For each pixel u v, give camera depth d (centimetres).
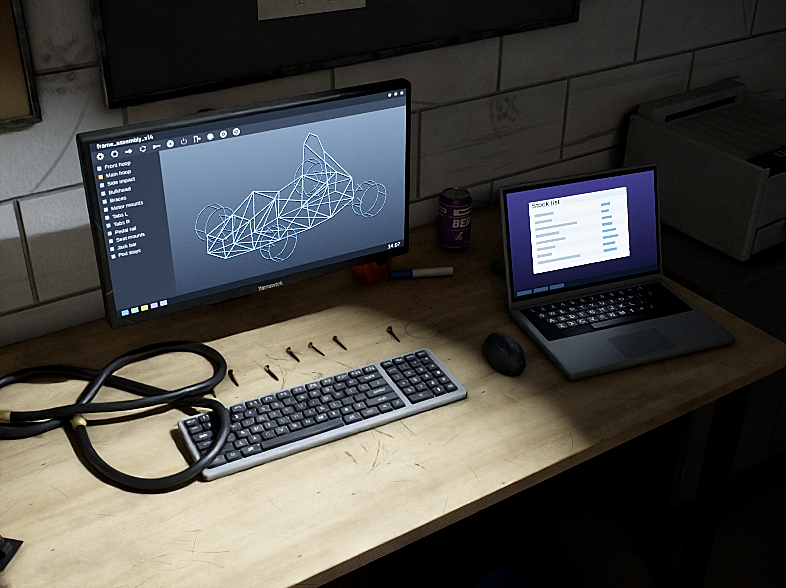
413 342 169.2
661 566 222.9
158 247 149.1
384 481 138.2
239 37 165.6
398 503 134.4
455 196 193.4
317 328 173.0
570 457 143.6
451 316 176.7
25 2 145.8
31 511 132.7
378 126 158.5
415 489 136.8
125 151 139.5
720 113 224.7
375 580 219.0
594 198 177.4
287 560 125.2
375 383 154.8
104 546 127.2
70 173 161.2
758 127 217.3
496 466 141.1
